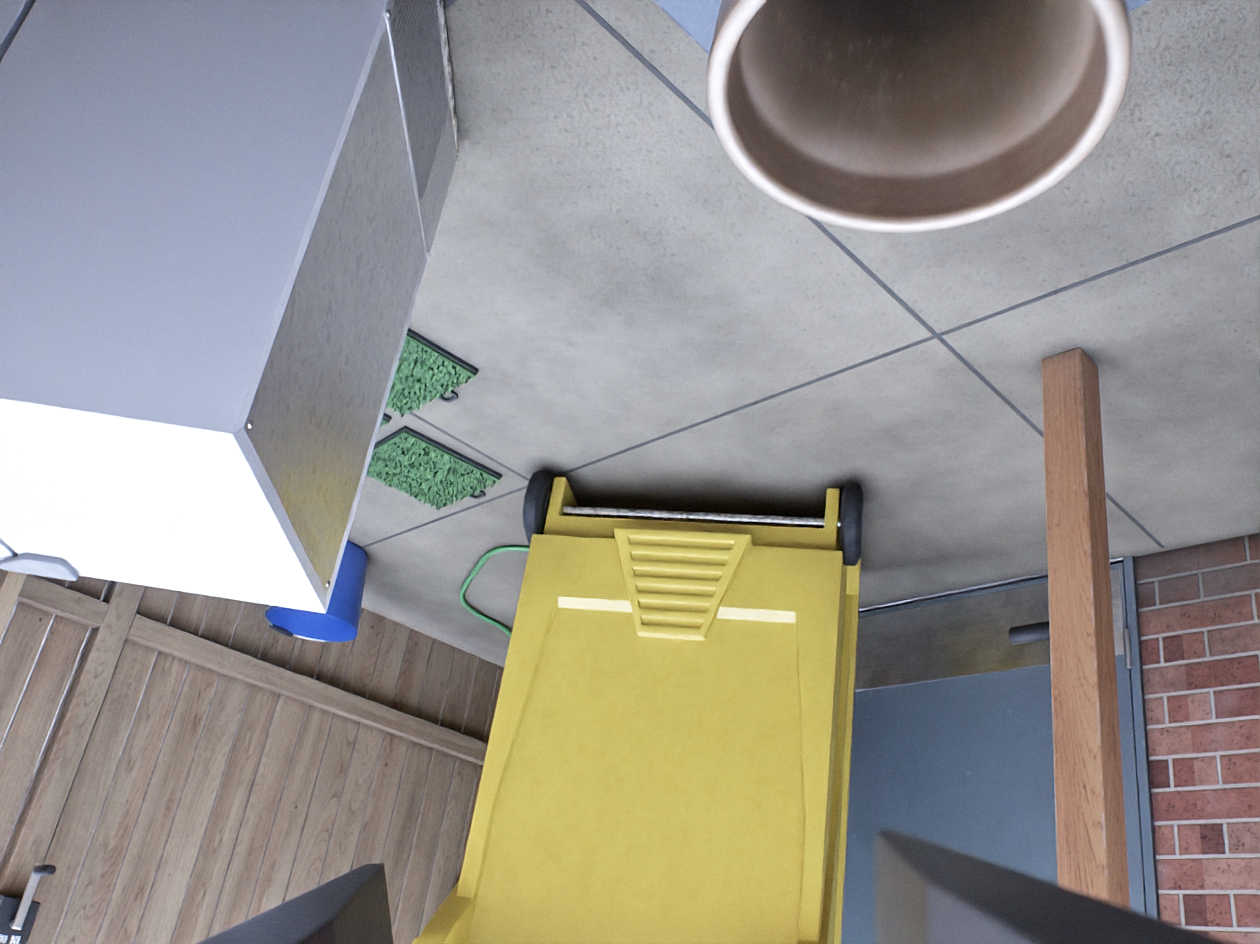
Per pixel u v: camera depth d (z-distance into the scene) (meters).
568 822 2.411
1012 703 2.928
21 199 1.191
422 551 3.491
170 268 1.162
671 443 2.689
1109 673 1.881
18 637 3.096
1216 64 1.558
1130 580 2.839
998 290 2.038
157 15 1.326
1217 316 2.018
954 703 3.048
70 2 1.327
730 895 2.283
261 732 3.531
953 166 0.358
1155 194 1.784
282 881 3.466
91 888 3.078
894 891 0.086
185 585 1.483
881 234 1.951
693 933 2.258
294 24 1.333
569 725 2.520
